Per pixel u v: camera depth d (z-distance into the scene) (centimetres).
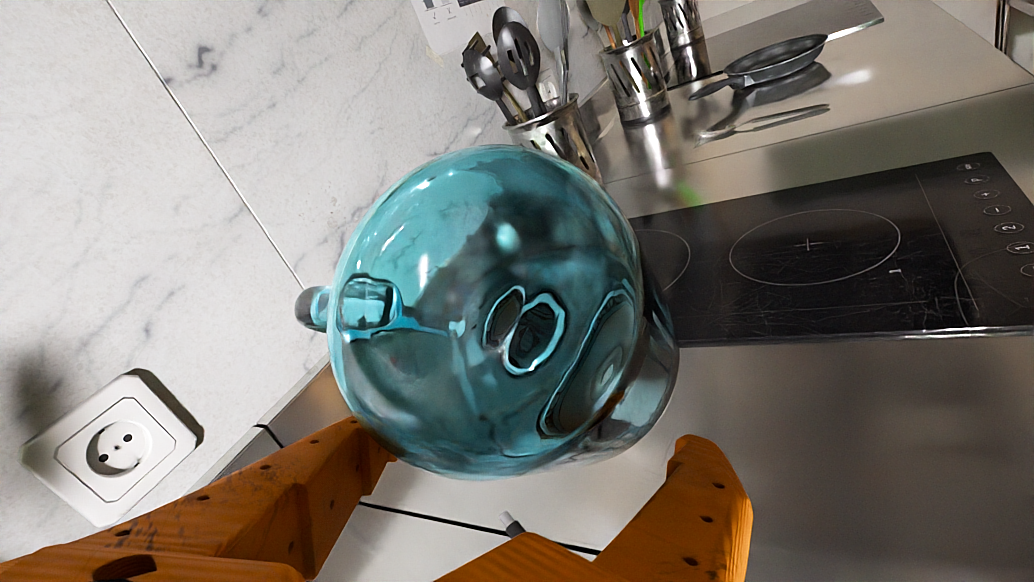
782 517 30.4
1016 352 33.3
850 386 36.2
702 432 37.9
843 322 40.9
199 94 45.4
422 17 72.9
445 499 42.6
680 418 39.9
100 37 39.4
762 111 92.5
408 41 70.0
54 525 34.4
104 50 39.6
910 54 86.9
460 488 43.0
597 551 33.5
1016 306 35.7
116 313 38.5
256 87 50.1
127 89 40.6
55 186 36.2
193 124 44.7
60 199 36.4
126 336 38.9
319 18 57.5
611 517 35.0
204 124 45.5
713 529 6.5
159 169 42.0
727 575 5.7
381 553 40.5
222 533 6.1
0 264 33.4
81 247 37.1
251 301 47.5
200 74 45.6
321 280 54.3
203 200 44.8
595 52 131.8
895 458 30.7
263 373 47.8
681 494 7.2
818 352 39.9
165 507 6.7
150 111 41.9
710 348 45.2
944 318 37.3
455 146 76.7
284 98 52.6
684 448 8.7
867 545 27.4
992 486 27.4
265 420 46.1
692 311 50.0
